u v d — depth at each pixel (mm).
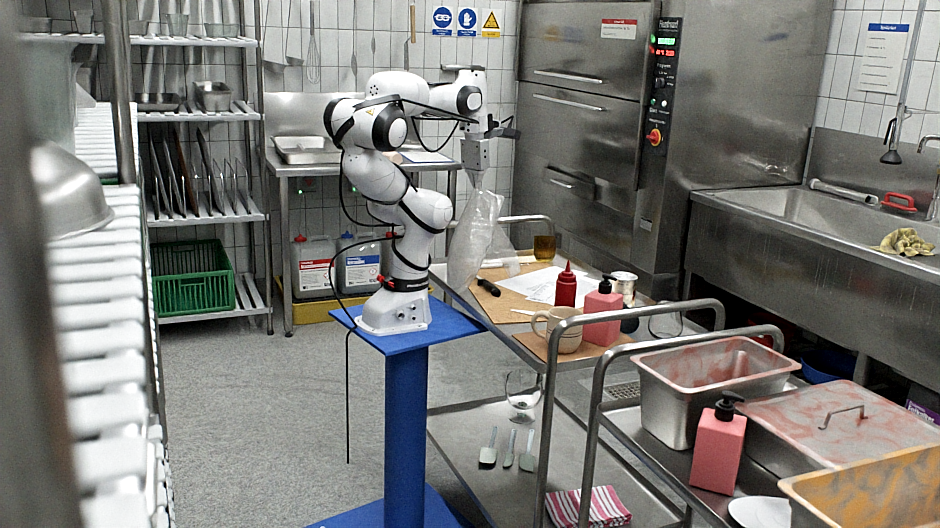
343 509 2577
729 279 3367
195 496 2608
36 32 3252
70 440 146
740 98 3521
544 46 4340
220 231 4302
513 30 4641
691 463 1440
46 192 831
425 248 2067
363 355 3767
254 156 4252
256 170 4279
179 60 3950
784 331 3512
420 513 2335
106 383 530
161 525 991
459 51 4544
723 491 1341
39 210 132
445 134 4670
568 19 4075
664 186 3499
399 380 2164
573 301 1959
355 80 4349
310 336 3962
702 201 3481
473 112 2106
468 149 2229
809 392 1529
